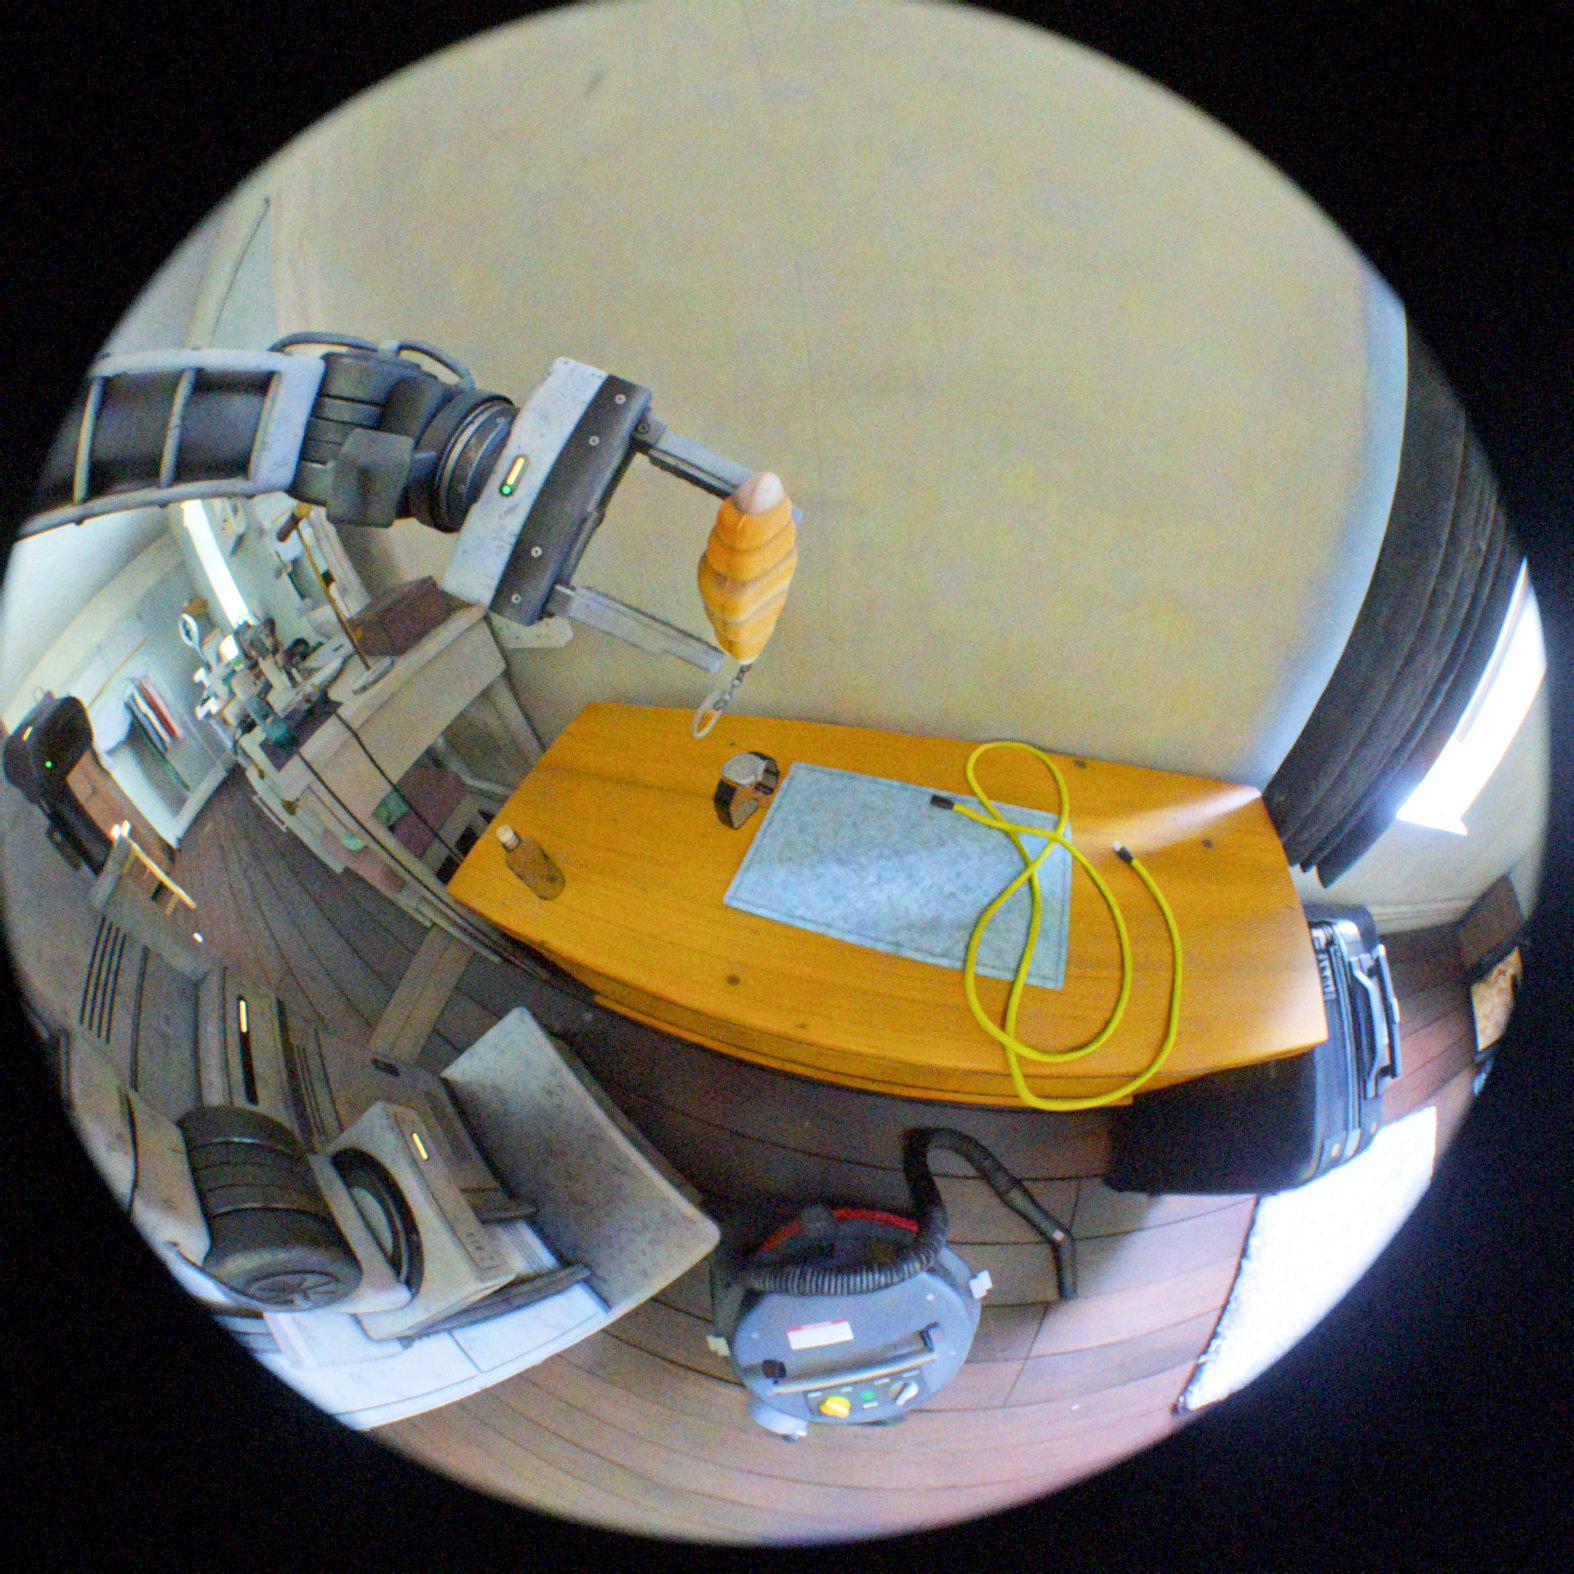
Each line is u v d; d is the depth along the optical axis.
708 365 0.322
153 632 1.084
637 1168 0.483
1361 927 0.339
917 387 0.292
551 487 0.138
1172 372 0.173
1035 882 0.352
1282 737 0.341
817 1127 0.632
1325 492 0.136
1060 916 0.331
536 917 0.403
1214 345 0.125
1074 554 0.349
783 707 0.628
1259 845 0.313
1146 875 0.330
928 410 0.305
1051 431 0.275
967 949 0.329
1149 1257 0.234
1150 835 0.368
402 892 0.651
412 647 0.539
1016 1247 0.373
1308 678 0.273
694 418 0.369
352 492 0.070
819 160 0.129
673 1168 0.537
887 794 0.462
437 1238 0.117
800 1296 0.248
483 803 1.268
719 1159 0.600
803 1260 0.307
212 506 0.623
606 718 0.632
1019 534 0.360
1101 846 0.375
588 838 0.472
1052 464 0.297
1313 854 0.310
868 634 0.504
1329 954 0.203
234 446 0.051
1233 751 0.398
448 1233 0.125
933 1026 0.292
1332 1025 0.146
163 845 1.277
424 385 0.096
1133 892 0.330
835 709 0.602
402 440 0.078
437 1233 0.120
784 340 0.289
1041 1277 0.304
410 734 0.533
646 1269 0.350
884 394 0.306
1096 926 0.318
